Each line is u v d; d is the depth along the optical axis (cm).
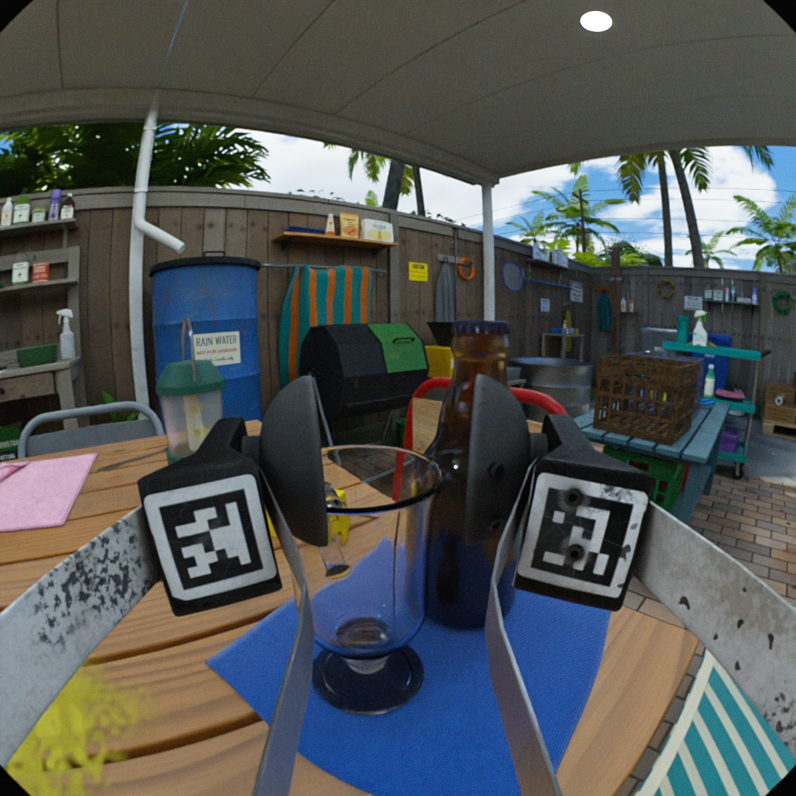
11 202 121.7
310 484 7.1
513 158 296.4
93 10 66.6
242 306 176.5
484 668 20.3
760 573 104.1
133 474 49.7
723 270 364.1
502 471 7.1
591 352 547.9
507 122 229.6
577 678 18.2
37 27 56.5
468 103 207.3
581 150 257.9
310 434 7.3
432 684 19.3
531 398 59.6
